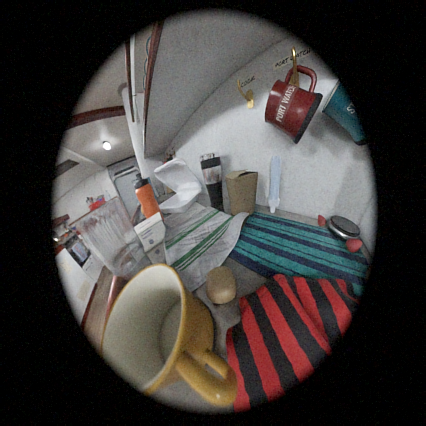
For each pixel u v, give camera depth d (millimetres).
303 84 89
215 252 188
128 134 1109
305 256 115
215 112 278
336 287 52
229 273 111
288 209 233
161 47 72
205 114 312
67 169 543
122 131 948
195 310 60
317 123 105
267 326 66
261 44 85
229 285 99
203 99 273
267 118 143
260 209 283
